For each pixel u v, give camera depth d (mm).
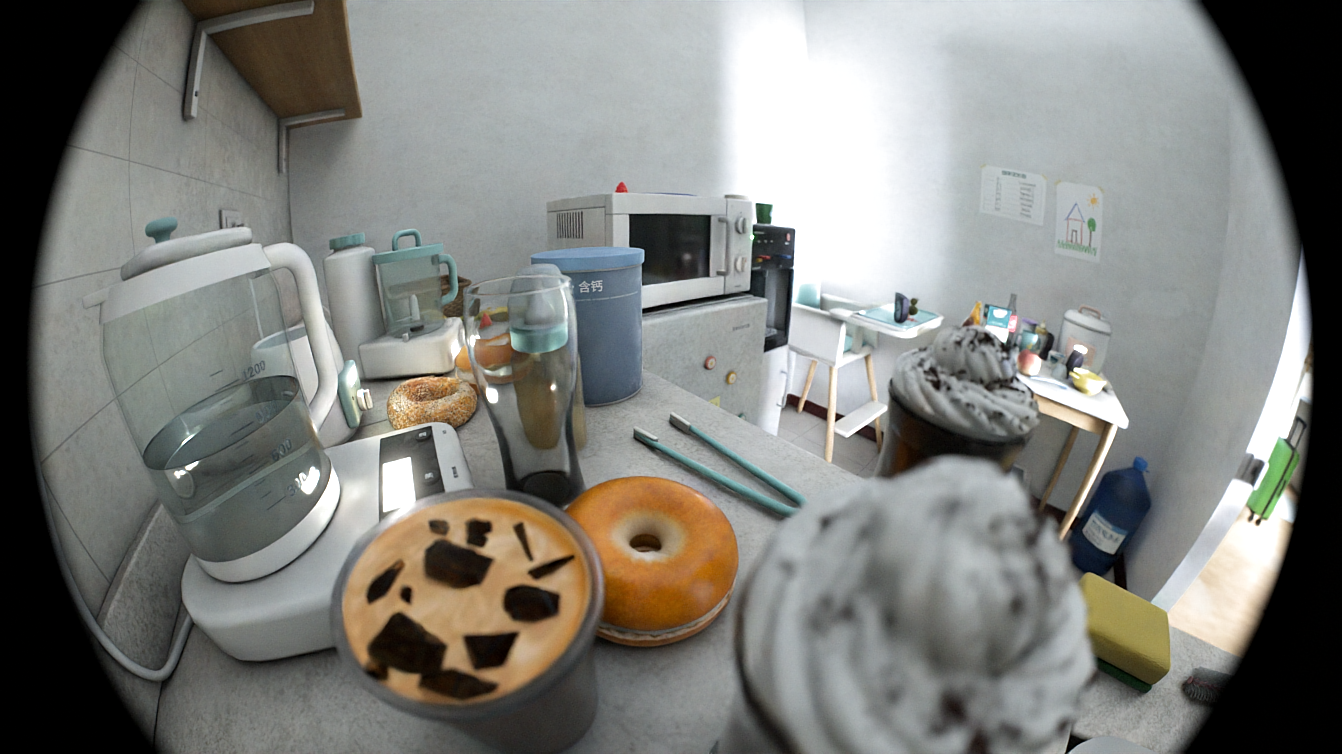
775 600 53
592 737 125
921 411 131
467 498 137
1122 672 72
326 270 418
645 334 799
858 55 1375
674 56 1160
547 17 844
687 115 1287
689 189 1404
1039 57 736
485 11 728
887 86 1337
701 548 192
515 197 1019
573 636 87
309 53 291
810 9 1441
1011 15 733
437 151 827
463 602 95
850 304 1687
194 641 78
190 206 192
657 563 182
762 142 1569
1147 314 694
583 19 912
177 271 74
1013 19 737
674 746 123
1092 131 691
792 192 1798
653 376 533
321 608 121
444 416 369
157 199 128
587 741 123
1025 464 1231
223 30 132
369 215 765
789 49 1496
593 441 381
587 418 423
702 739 126
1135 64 408
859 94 1462
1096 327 763
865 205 1649
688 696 150
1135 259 698
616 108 1111
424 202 855
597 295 403
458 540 119
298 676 104
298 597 117
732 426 411
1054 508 1099
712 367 945
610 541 195
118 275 87
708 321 904
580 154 1098
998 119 1003
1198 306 487
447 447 269
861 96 1458
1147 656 61
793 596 51
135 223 101
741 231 955
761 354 1076
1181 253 516
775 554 61
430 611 89
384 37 592
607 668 165
